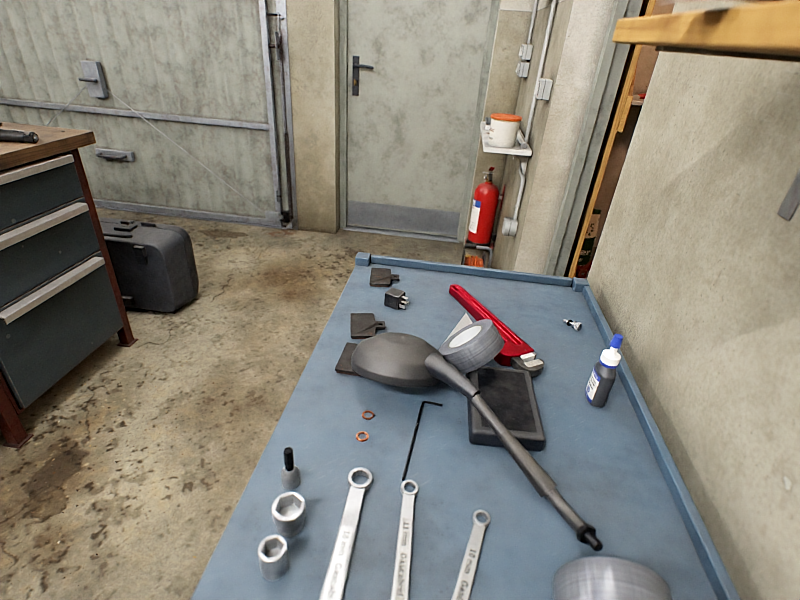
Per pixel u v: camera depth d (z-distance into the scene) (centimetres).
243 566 39.4
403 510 44.5
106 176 317.4
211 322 215.5
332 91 269.8
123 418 161.3
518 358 65.2
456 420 56.1
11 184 132.7
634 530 44.9
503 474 49.6
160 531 127.2
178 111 287.7
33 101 294.2
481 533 43.0
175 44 268.2
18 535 123.5
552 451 52.9
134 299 214.0
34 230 138.2
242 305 230.1
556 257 186.8
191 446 152.9
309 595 37.8
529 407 55.5
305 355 198.9
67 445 149.8
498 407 55.1
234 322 216.8
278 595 37.6
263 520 43.2
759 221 46.8
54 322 153.9
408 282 86.1
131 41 270.5
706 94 59.9
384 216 322.2
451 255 299.6
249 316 222.0
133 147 304.2
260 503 44.7
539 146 173.8
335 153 289.5
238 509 44.0
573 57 154.1
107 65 278.5
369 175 308.6
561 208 178.8
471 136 287.4
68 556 119.7
